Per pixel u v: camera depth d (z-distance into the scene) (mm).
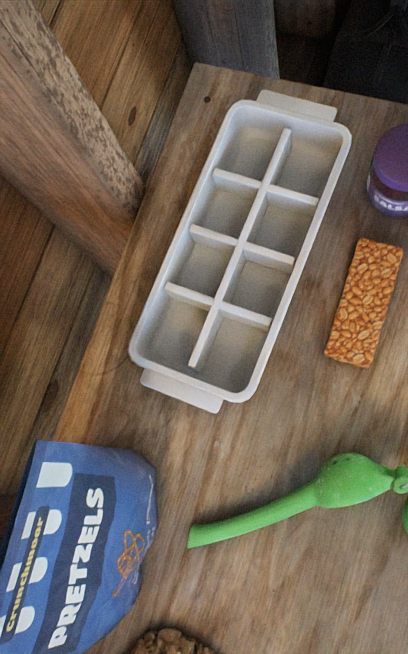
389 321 566
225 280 565
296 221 601
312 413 560
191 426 576
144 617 545
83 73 745
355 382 559
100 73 783
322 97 628
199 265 608
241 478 557
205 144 639
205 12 909
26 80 414
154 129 992
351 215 595
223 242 575
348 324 557
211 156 590
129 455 528
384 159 522
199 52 1010
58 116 458
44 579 408
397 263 563
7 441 833
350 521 534
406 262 576
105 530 455
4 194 666
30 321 798
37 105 447
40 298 805
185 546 553
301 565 533
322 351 571
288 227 601
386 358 559
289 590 530
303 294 586
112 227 697
